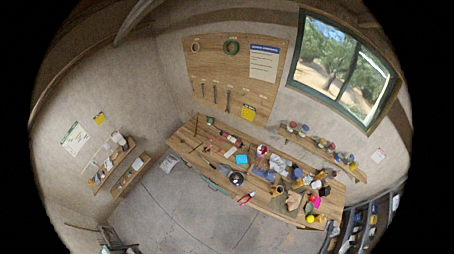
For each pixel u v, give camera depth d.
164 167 1.830
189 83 1.250
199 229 1.217
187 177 1.790
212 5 0.449
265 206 0.759
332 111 0.505
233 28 0.549
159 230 1.131
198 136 1.280
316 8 0.155
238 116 1.131
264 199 0.801
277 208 0.727
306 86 0.604
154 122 1.643
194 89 1.241
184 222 1.280
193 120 1.457
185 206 1.458
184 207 1.446
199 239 1.104
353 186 0.562
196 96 1.313
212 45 0.718
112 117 0.967
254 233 1.134
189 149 1.170
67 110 0.336
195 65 0.968
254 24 0.460
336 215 0.483
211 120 1.337
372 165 0.298
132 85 1.057
